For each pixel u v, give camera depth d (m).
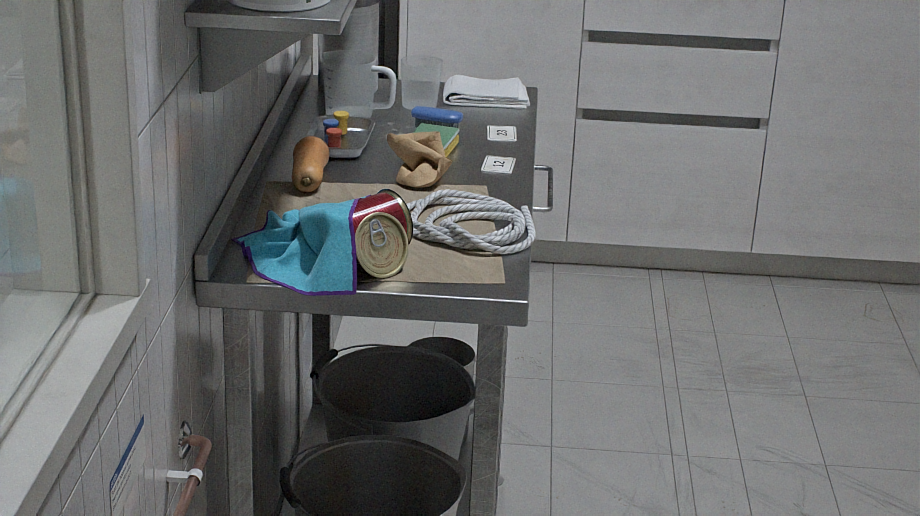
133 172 1.637
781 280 4.120
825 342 3.797
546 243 4.150
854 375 3.646
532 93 2.811
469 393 2.708
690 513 3.086
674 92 3.875
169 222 1.891
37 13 1.564
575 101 3.902
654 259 4.149
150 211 1.788
